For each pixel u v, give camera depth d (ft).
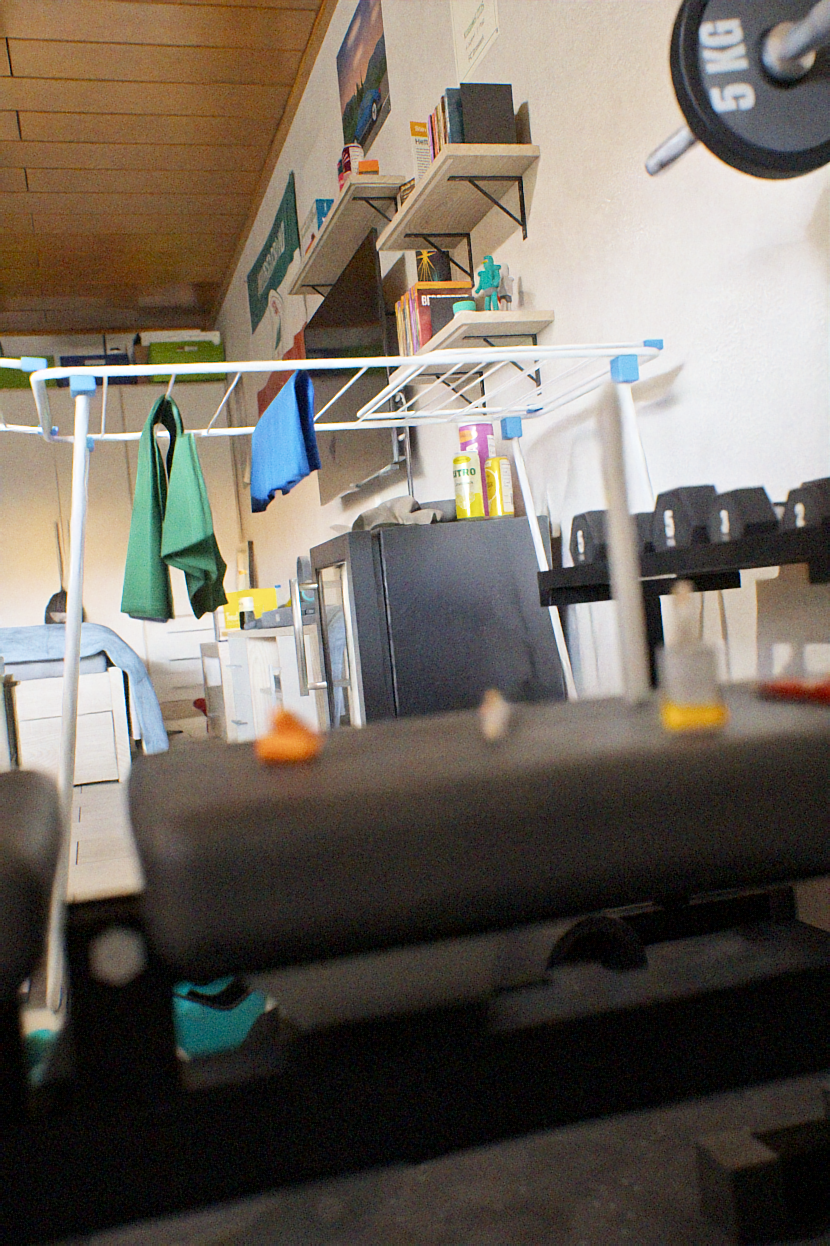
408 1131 1.722
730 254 5.890
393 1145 1.716
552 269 7.992
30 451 23.358
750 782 1.472
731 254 5.881
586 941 4.900
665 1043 1.830
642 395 6.915
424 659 7.780
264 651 13.581
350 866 1.337
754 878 1.901
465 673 7.852
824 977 1.904
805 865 1.519
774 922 5.764
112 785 13.999
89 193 17.712
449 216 9.043
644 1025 1.821
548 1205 3.298
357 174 11.312
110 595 23.715
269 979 1.856
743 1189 3.012
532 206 8.223
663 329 6.604
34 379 5.304
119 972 1.604
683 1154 3.520
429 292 9.119
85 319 24.471
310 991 1.872
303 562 15.084
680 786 1.448
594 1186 3.379
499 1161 3.580
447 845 1.367
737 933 5.656
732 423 6.010
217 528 24.285
